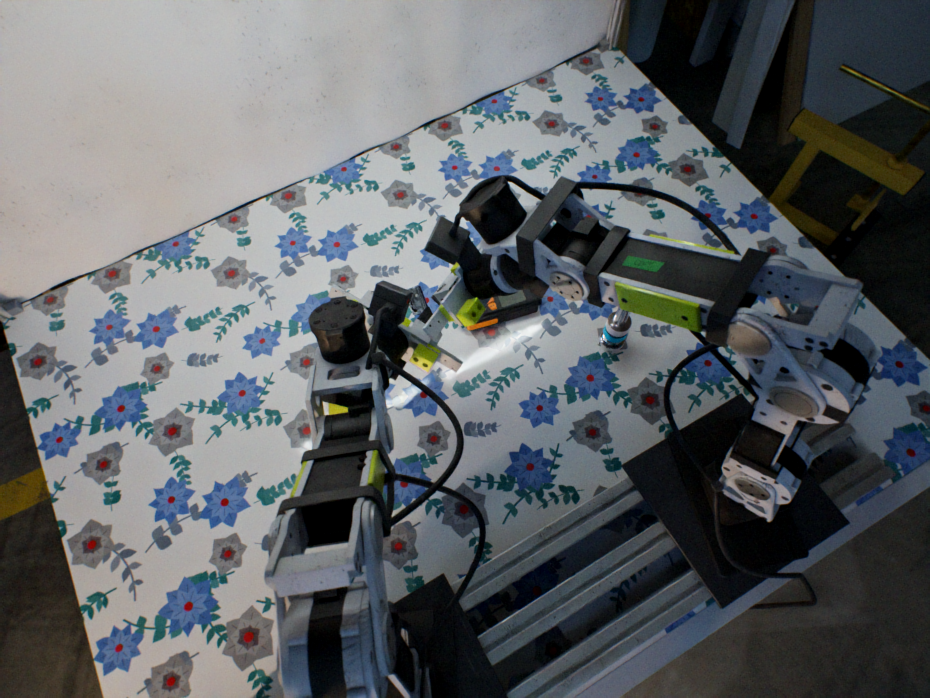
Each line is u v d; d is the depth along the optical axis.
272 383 1.005
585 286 0.597
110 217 1.039
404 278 1.083
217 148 1.035
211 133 1.006
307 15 0.924
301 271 1.096
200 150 1.021
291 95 1.019
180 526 0.913
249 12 0.878
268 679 0.824
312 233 1.130
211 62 0.910
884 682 1.438
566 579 0.864
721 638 1.484
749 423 0.614
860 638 1.477
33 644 1.528
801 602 0.834
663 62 2.306
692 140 1.195
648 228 1.112
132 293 1.087
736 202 1.130
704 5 2.216
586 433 0.953
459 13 1.062
